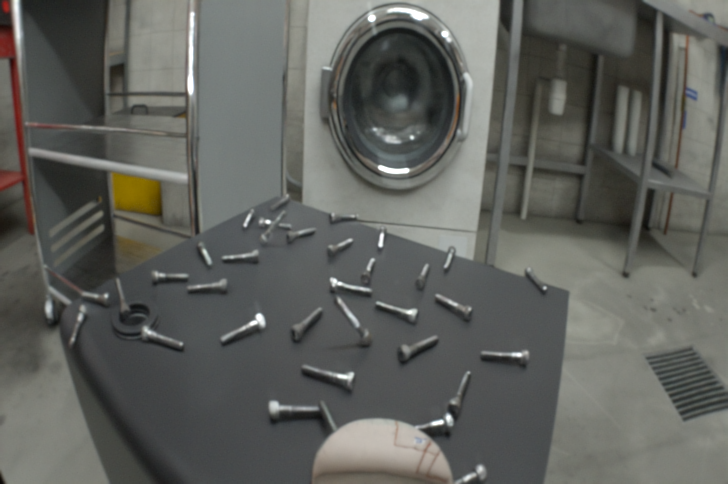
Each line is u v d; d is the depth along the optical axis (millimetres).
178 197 1476
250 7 728
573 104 1813
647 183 1332
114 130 630
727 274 1467
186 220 1501
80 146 747
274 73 883
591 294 1320
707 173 1872
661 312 1205
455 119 1238
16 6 624
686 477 595
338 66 1201
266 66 838
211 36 611
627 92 1621
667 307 1233
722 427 691
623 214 1949
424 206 1356
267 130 884
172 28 1741
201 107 614
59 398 634
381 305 375
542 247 1637
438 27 1170
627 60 1742
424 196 1347
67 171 913
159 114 1597
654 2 1131
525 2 1265
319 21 1211
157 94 1014
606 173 1895
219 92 664
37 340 753
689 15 1127
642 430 750
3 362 654
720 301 1242
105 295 313
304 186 1344
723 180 1878
